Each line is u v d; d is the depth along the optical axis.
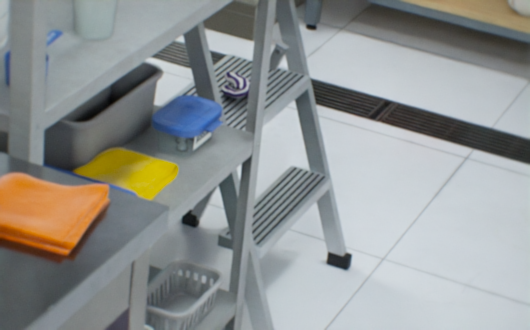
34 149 2.227
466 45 4.845
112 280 2.026
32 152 2.224
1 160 2.152
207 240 3.662
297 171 3.519
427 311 3.479
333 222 3.561
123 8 2.591
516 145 4.275
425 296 3.533
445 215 3.875
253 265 3.206
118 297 2.059
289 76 3.418
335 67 4.606
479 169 4.112
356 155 4.117
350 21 4.930
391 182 4.002
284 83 3.384
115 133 2.910
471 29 4.965
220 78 3.373
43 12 2.139
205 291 3.197
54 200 2.046
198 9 2.620
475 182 4.045
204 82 3.077
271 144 4.128
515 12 4.614
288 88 3.360
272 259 3.614
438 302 3.516
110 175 2.838
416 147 4.191
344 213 3.836
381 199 3.917
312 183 3.476
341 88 4.484
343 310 3.450
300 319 3.403
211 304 3.164
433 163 4.118
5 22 2.395
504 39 4.917
